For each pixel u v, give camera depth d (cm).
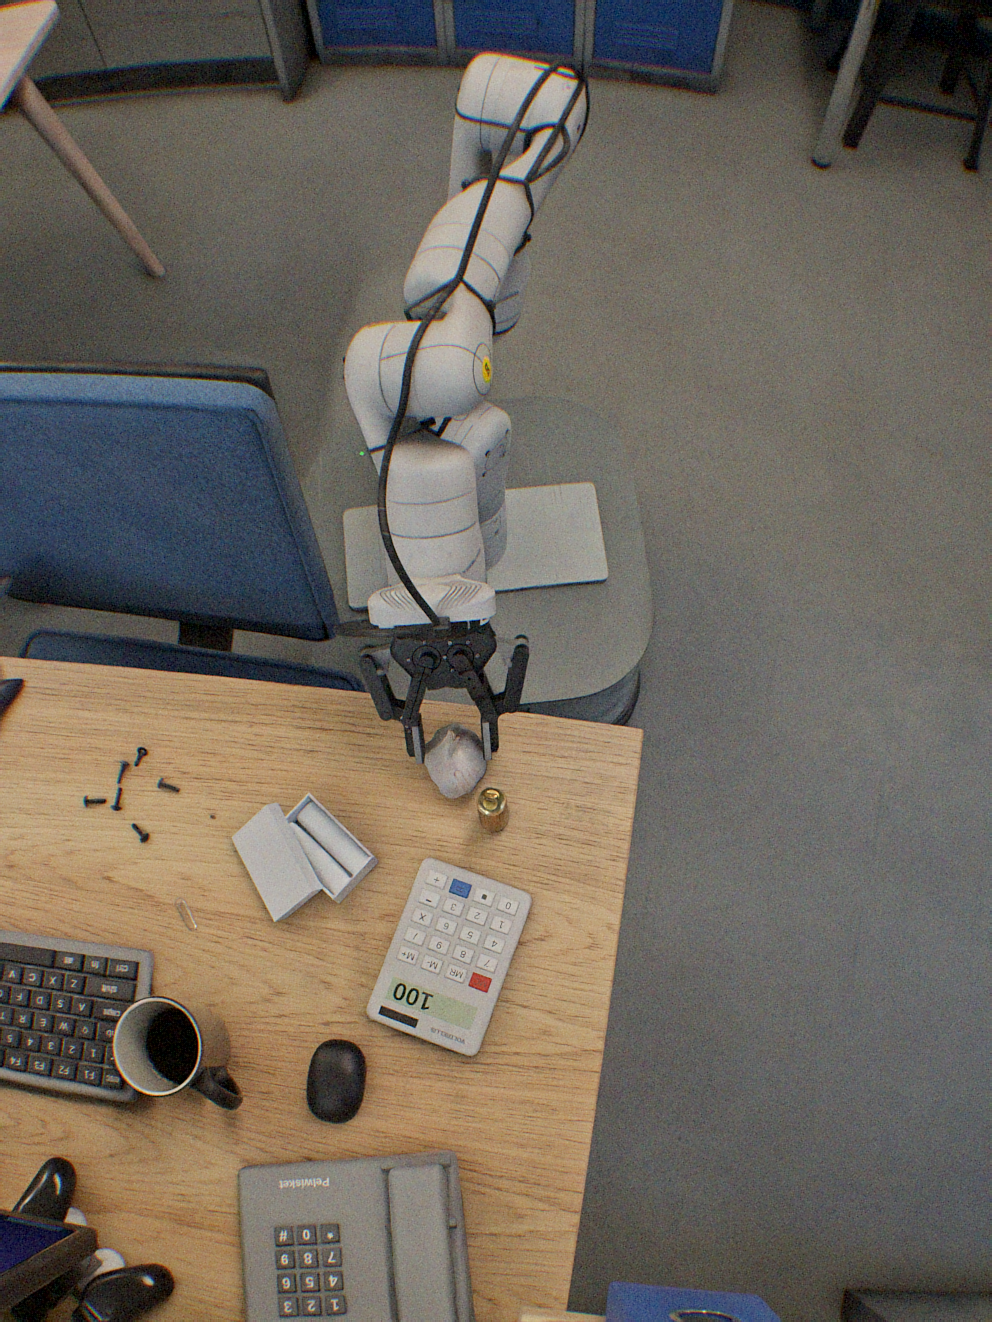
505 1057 91.9
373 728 96.1
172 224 187.9
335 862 93.1
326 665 141.9
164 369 77.3
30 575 107.1
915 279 185.2
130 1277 84.5
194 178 189.9
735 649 173.2
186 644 132.1
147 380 75.1
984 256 186.6
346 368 70.2
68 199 190.1
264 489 85.3
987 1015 164.3
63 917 93.7
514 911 92.1
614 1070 163.5
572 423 147.2
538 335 182.3
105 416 76.6
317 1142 90.8
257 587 102.5
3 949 91.3
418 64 193.7
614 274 184.6
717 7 165.8
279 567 98.3
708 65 183.1
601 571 142.6
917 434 179.5
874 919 166.7
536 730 96.0
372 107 192.5
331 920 93.6
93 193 154.1
